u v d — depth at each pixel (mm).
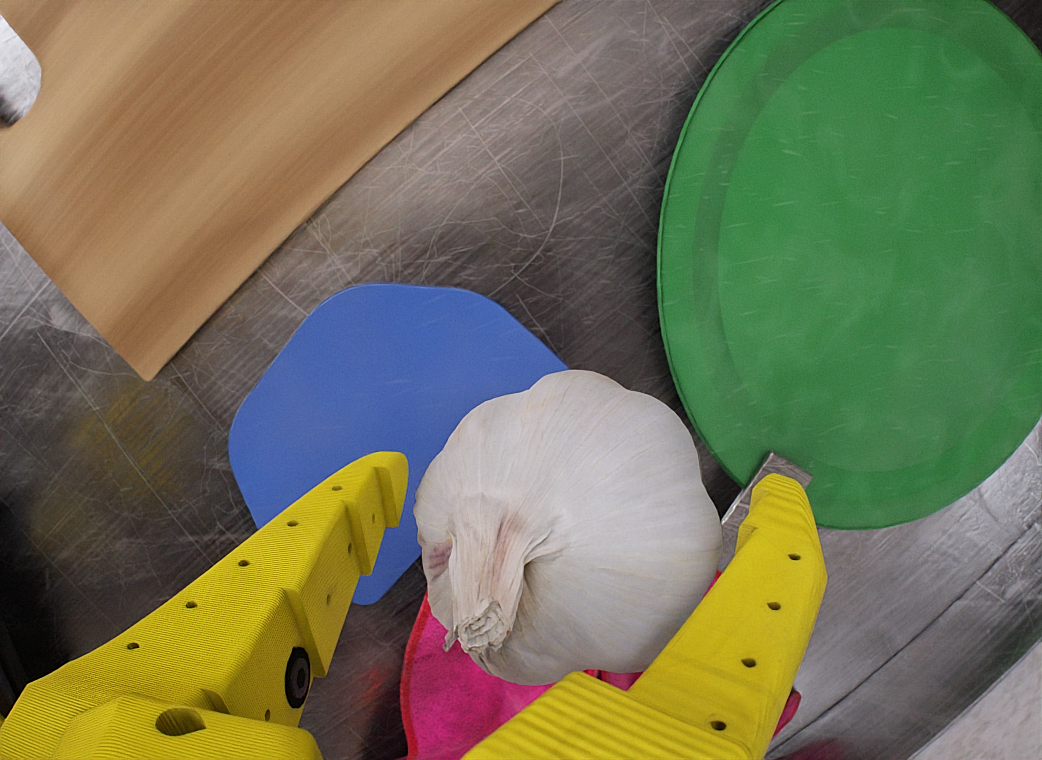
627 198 251
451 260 250
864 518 295
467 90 233
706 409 267
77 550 262
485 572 97
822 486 288
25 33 186
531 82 235
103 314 219
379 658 295
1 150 196
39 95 194
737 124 240
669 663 75
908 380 285
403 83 213
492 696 301
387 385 257
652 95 241
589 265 257
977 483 301
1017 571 321
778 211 255
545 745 52
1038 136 259
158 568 269
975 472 300
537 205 248
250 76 205
